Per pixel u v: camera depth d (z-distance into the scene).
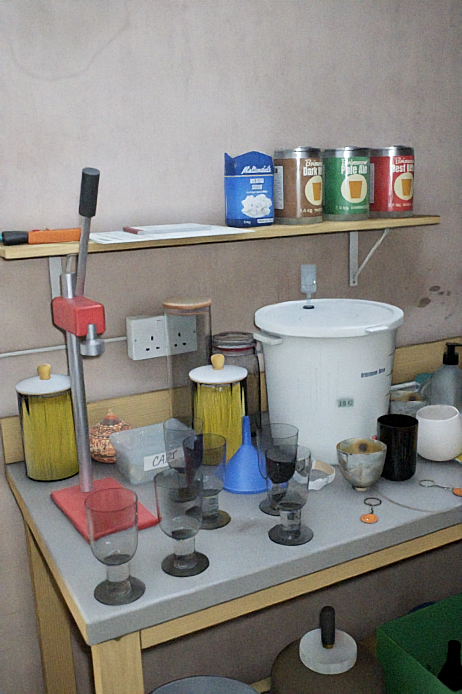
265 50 1.487
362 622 1.983
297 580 1.097
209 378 1.301
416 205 1.760
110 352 1.469
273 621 1.829
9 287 1.347
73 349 1.170
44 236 1.229
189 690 1.431
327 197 1.528
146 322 1.452
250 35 1.465
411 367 1.838
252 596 1.062
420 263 1.805
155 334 1.467
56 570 1.035
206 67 1.436
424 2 1.646
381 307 1.431
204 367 1.363
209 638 1.745
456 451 1.312
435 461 1.346
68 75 1.316
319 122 1.584
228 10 1.432
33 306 1.376
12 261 1.340
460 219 1.837
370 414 1.332
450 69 1.722
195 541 1.085
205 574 0.995
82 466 1.222
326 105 1.583
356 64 1.596
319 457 1.343
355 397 1.305
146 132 1.407
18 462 1.406
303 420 1.332
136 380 1.509
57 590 1.449
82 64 1.323
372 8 1.585
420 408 1.440
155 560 1.035
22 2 1.253
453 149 1.778
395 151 1.534
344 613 1.942
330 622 1.403
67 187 1.358
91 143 1.362
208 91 1.449
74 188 1.365
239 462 1.257
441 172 1.775
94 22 1.317
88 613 0.913
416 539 1.202
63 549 1.073
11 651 1.506
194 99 1.438
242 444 1.269
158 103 1.406
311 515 1.154
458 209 1.827
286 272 1.626
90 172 0.985
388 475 1.253
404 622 1.592
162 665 1.696
